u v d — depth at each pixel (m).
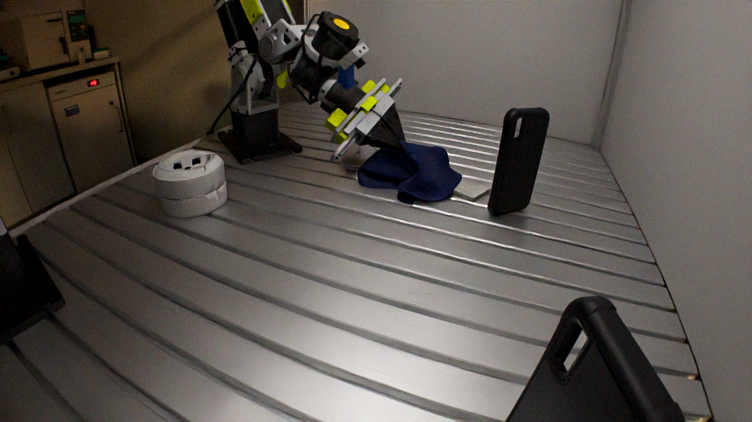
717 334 0.248
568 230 0.481
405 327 0.324
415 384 0.270
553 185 0.622
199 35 1.833
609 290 0.368
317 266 0.398
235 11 0.599
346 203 0.526
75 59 1.807
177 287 0.352
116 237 0.422
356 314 0.337
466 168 0.662
